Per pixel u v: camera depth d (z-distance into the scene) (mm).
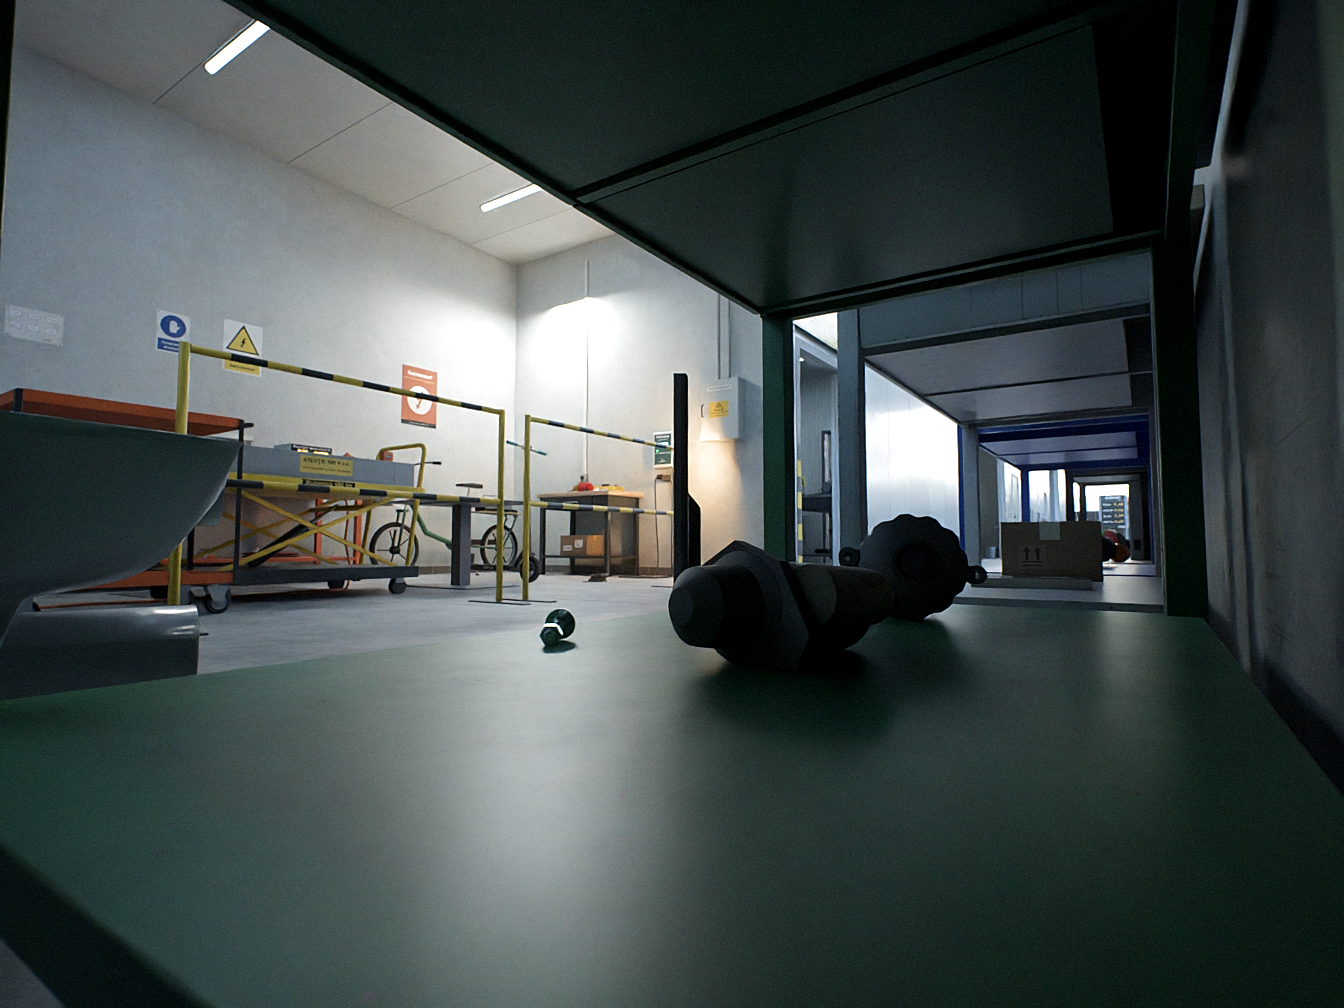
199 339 5494
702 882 194
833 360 7510
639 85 655
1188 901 184
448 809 248
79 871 201
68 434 548
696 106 686
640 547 7098
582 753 315
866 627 615
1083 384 1820
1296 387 567
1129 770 292
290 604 3513
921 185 836
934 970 154
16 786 271
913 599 863
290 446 5683
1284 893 189
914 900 185
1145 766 297
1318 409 500
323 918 176
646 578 6332
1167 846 218
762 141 746
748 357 6515
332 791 266
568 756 311
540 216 7089
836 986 149
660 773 288
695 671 522
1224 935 168
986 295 1307
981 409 2154
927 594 859
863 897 186
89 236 4938
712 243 997
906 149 761
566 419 7758
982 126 719
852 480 1424
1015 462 3600
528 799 258
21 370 4613
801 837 225
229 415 5656
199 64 4854
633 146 755
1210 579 1426
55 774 286
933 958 159
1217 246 1066
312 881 195
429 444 7232
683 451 1300
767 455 1285
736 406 6393
